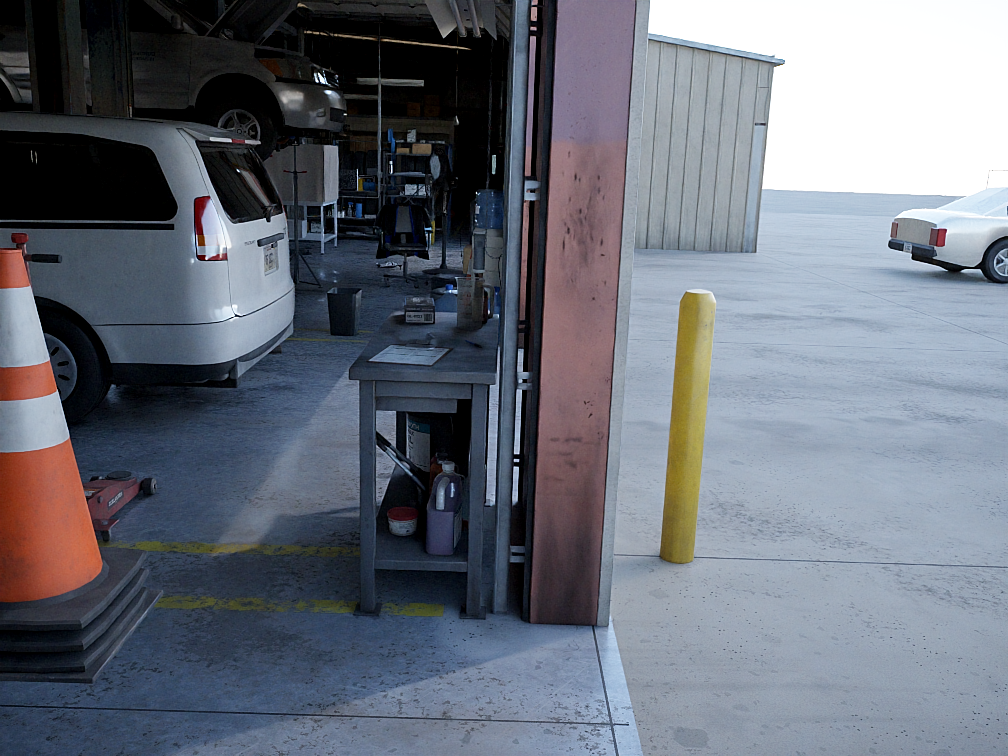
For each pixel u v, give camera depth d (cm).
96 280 501.7
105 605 185.9
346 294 813.3
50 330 509.8
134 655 293.5
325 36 2557.2
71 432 519.4
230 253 523.8
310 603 331.4
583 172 286.6
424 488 361.6
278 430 536.9
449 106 3166.2
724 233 1790.2
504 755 250.6
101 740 250.9
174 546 374.9
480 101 3161.6
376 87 3149.9
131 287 502.8
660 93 1729.6
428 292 1110.7
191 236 501.5
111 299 504.2
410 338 355.5
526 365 422.8
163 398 597.0
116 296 503.8
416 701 274.0
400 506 371.5
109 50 866.5
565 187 287.7
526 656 301.1
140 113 956.1
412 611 328.2
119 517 402.5
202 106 981.9
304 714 265.7
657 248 1796.9
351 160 1909.1
